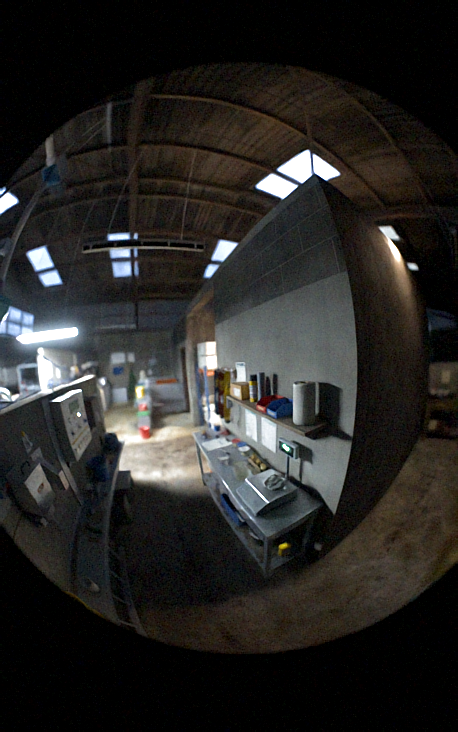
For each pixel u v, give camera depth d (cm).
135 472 232.9
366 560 62.8
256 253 141.6
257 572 82.1
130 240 150.0
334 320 84.7
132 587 38.5
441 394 208.1
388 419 103.6
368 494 104.9
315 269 90.6
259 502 91.3
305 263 96.4
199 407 455.5
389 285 105.5
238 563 94.0
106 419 459.7
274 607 38.9
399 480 153.3
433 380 236.4
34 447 47.7
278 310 124.5
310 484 100.8
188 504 179.4
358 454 81.9
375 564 52.6
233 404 206.8
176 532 129.0
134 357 754.8
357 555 73.9
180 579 66.9
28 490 18.7
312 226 85.6
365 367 79.2
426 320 228.5
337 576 58.1
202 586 62.9
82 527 52.9
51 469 51.8
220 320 224.9
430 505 80.3
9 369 241.0
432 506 76.5
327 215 74.4
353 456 79.0
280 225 109.8
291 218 99.0
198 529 138.3
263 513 87.7
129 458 272.3
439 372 223.3
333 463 85.7
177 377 692.7
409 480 142.8
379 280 94.4
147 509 156.9
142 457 283.8
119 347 720.0
